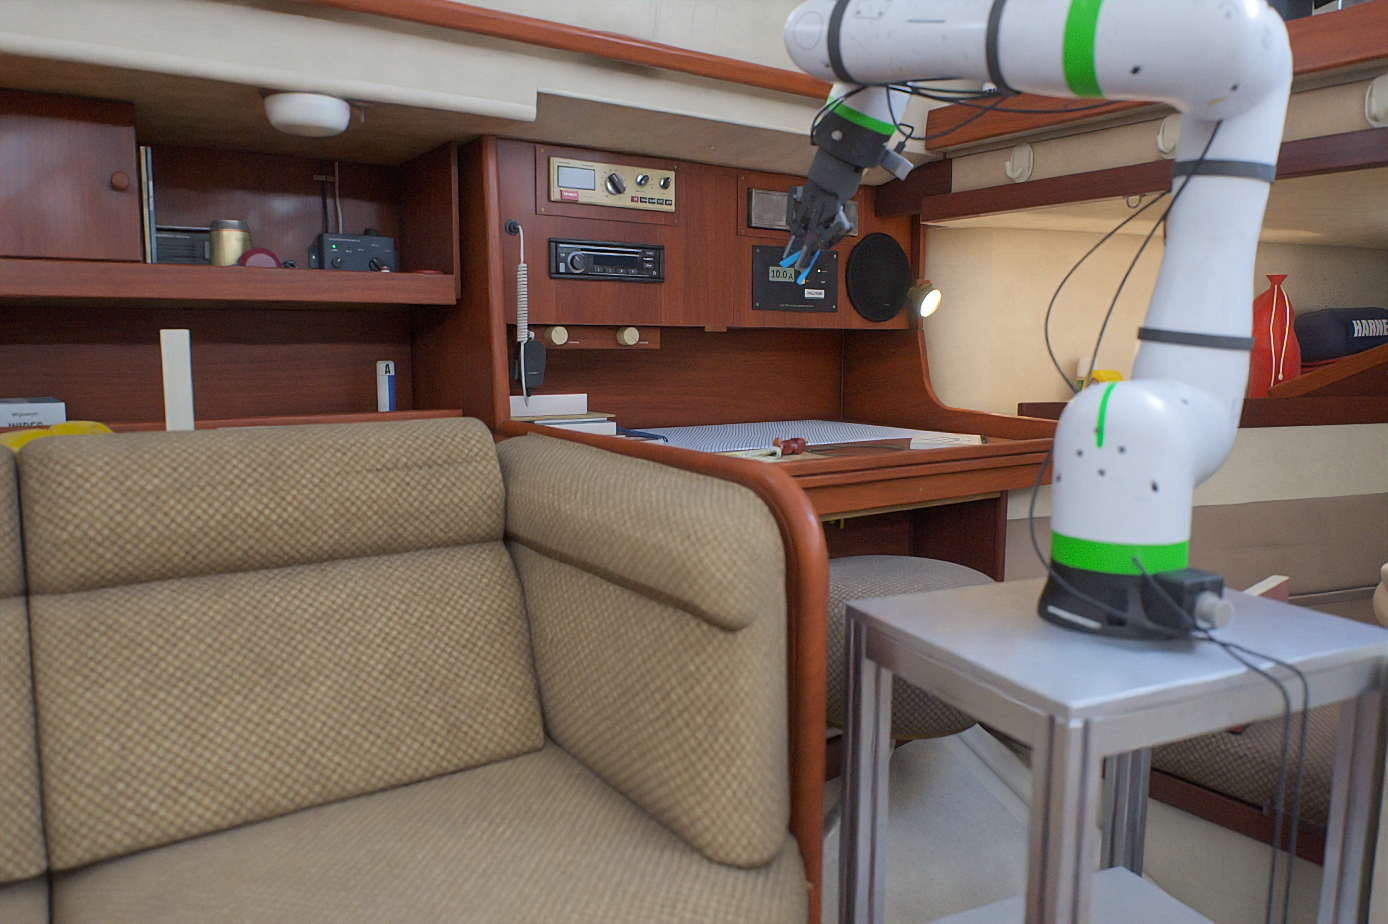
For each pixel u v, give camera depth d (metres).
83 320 1.703
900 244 2.269
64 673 1.000
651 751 1.008
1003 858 1.529
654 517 1.055
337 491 1.207
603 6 1.527
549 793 1.080
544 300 1.769
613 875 0.908
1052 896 0.805
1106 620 0.965
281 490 1.173
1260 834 1.339
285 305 1.913
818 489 1.491
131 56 1.200
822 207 1.377
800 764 1.058
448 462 1.299
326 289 1.602
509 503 1.328
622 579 1.097
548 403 1.837
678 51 1.562
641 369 2.223
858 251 2.182
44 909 0.881
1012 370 2.294
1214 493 2.138
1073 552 0.984
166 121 1.549
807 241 1.406
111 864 0.929
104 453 1.094
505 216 1.710
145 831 0.945
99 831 0.926
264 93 1.345
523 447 1.435
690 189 1.924
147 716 1.003
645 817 1.027
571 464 1.294
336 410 1.971
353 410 1.990
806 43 1.168
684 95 1.654
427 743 1.120
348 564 1.225
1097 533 0.962
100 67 1.239
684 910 0.861
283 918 0.837
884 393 2.416
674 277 1.923
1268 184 1.046
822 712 1.051
